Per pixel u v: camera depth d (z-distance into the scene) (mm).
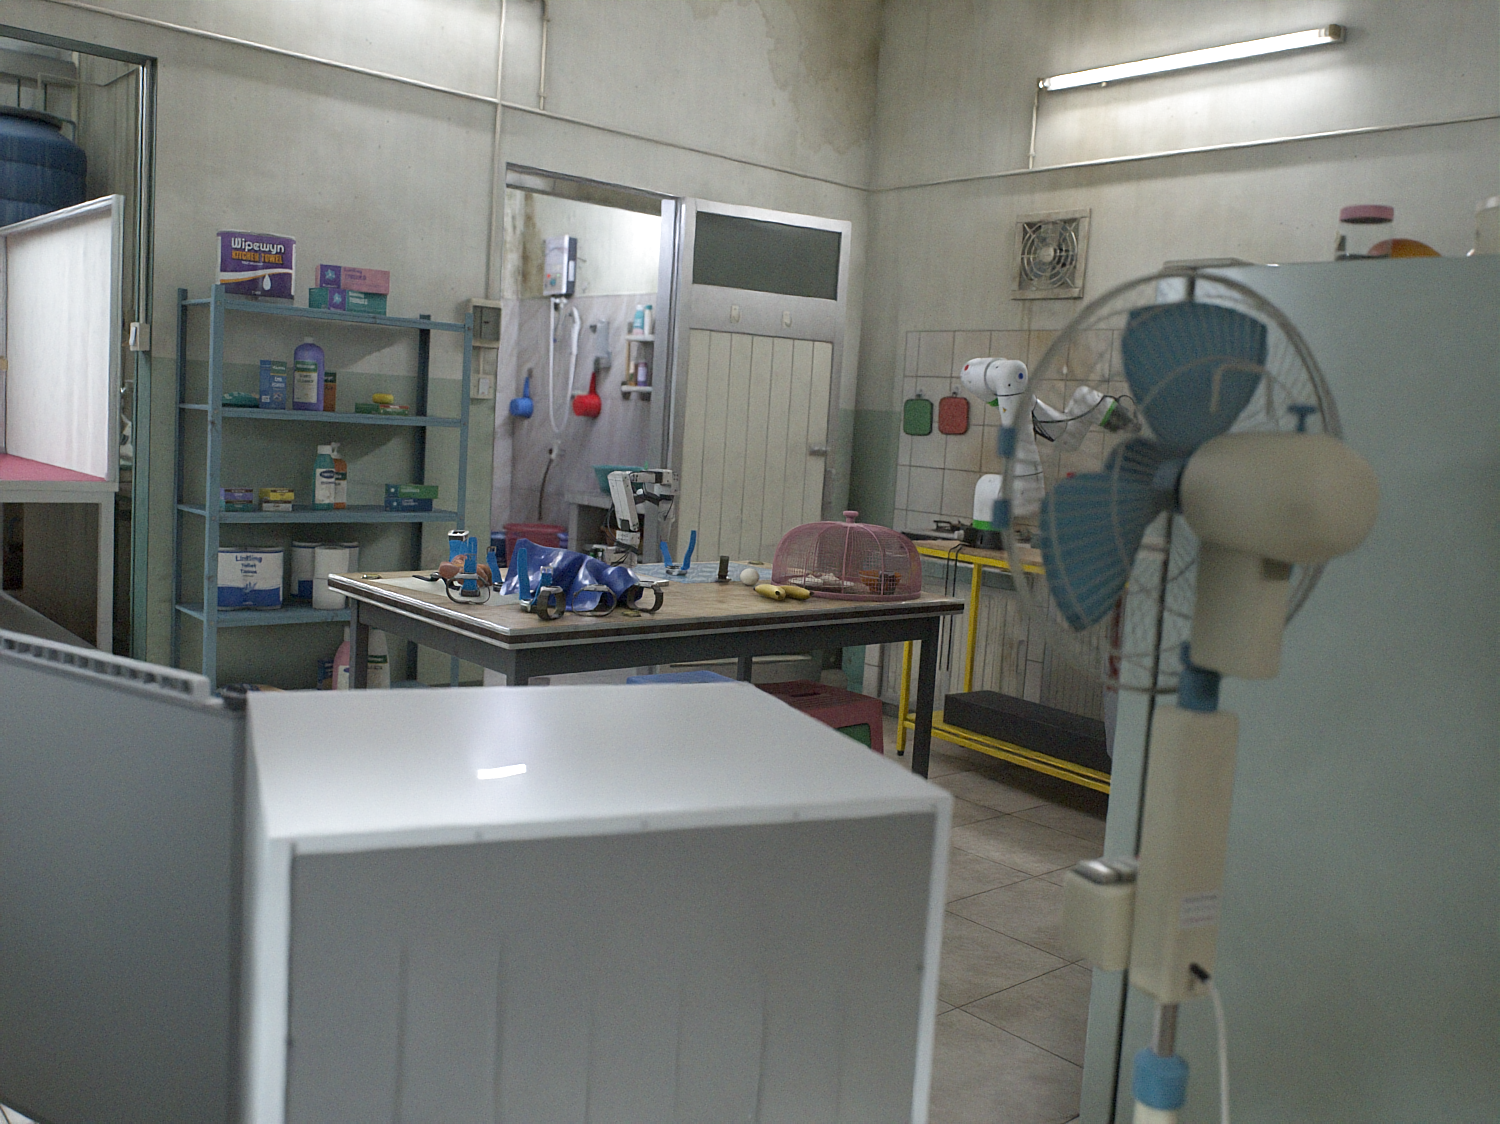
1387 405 1565
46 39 3847
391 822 1037
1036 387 1252
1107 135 5120
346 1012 1026
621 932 1108
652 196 5391
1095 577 1320
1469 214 4135
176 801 1501
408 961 1041
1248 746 1705
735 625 2775
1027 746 4277
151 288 4072
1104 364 5141
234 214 4208
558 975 1091
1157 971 1316
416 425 4342
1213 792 1304
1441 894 1528
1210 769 1299
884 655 5332
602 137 5088
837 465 6142
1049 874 3514
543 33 4855
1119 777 1852
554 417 8102
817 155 5836
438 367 4743
